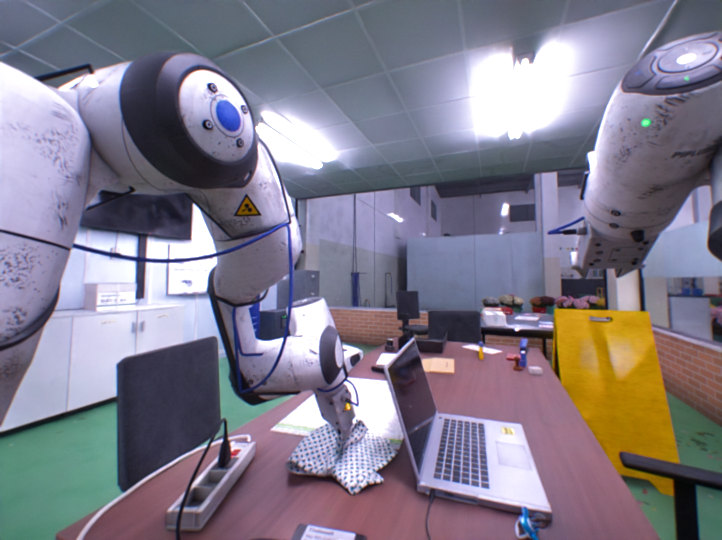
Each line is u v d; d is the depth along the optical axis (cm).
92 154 23.8
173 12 188.5
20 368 19.6
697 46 22.8
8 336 18.1
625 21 194.0
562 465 67.2
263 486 60.1
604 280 422.5
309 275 552.6
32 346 20.0
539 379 125.1
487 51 219.9
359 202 922.8
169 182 25.9
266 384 48.3
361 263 926.9
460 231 2268.1
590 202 34.7
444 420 84.6
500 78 249.4
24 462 191.9
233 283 40.0
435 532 49.3
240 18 192.7
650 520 147.2
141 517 52.2
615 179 29.6
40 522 144.8
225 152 24.8
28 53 223.3
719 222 22.7
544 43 212.3
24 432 229.3
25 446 210.2
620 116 25.7
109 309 289.9
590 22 194.9
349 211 857.4
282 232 38.4
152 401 107.8
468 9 185.8
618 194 30.8
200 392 128.2
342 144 372.5
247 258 37.6
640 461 82.2
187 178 24.7
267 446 74.4
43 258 19.5
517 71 233.9
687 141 23.9
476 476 60.6
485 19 192.9
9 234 18.9
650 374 184.7
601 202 32.8
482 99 278.5
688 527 77.7
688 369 280.7
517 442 73.4
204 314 422.6
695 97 21.7
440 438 75.1
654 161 25.9
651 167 26.4
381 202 1104.2
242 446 69.5
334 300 766.7
